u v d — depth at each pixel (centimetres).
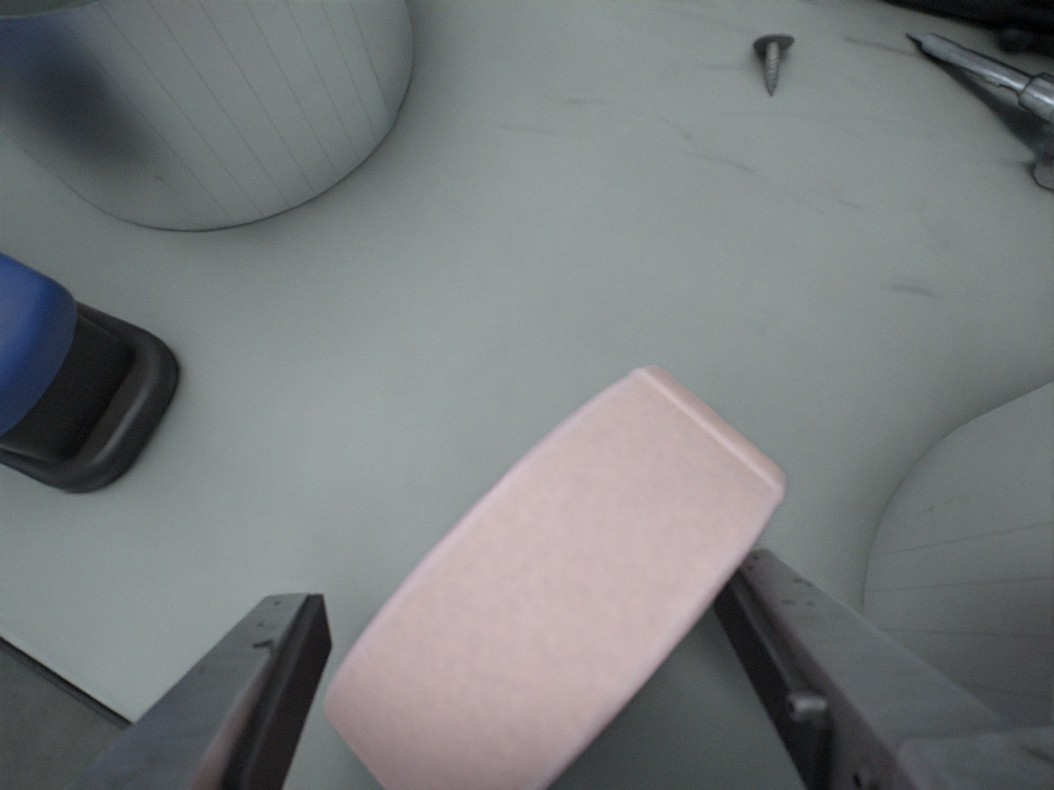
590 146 16.8
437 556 7.1
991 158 16.1
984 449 11.0
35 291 11.6
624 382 8.6
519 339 15.2
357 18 14.1
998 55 17.1
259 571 13.9
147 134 13.2
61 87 12.0
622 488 7.4
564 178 16.5
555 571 7.0
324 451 14.6
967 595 9.7
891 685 6.5
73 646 13.6
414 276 15.9
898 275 15.3
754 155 16.5
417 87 17.6
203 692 7.2
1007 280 15.1
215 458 14.7
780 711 7.5
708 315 15.2
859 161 16.3
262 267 16.1
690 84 17.2
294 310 15.7
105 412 14.3
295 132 14.7
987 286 15.1
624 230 16.0
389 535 14.0
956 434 13.3
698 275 15.5
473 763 6.9
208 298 15.9
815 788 6.9
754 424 14.4
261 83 13.2
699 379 14.7
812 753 6.8
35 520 14.4
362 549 13.9
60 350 12.3
